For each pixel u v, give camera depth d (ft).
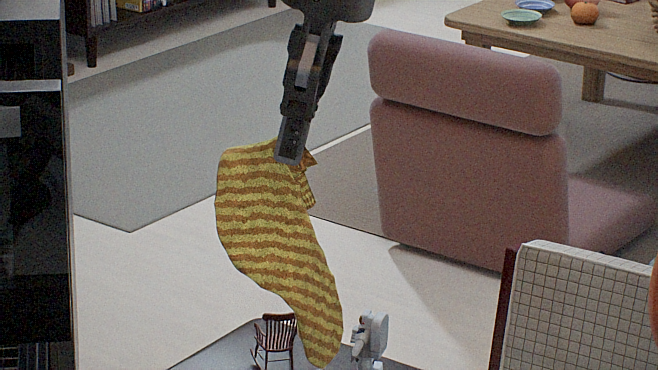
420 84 10.843
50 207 6.789
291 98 4.075
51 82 6.611
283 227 4.278
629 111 14.775
